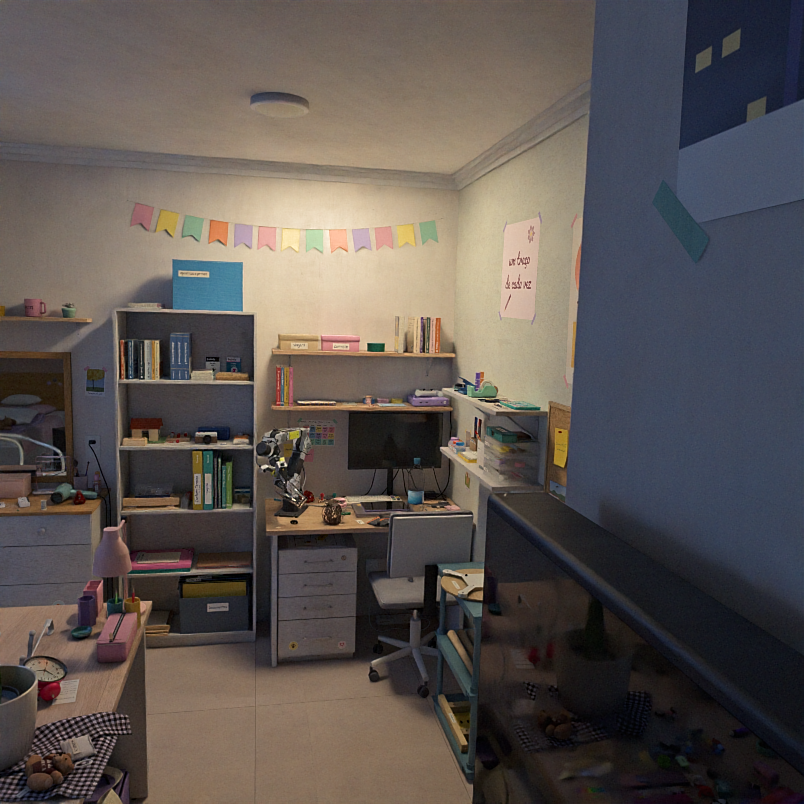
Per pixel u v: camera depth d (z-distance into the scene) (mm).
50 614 2357
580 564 331
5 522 3262
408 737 2962
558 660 346
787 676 229
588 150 477
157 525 3822
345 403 3883
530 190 2903
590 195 474
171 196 3636
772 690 220
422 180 3849
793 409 293
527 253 2931
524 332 2962
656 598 291
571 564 336
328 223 3816
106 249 3606
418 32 1923
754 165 315
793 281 293
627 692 282
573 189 2505
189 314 3712
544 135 2719
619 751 287
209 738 2909
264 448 3402
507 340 3163
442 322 4018
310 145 3282
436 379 4055
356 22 1869
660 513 390
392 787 2643
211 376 3575
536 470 2826
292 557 3456
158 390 3730
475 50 2041
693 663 241
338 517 3564
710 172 347
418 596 3319
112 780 2399
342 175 3760
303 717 3084
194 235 3677
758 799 207
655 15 396
